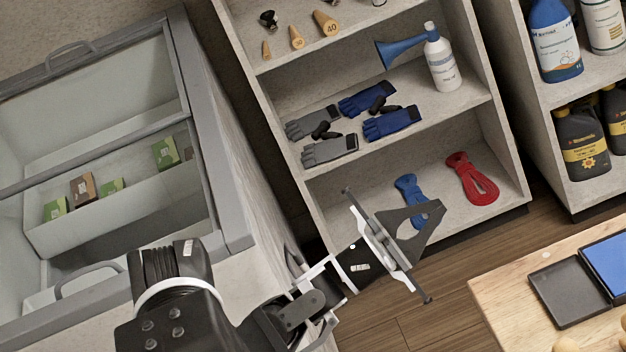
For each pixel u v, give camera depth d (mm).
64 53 2704
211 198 2027
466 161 3084
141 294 1248
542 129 2726
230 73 2906
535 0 2603
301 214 3188
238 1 2795
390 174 3169
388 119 2769
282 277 2103
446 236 2929
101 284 1910
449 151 3170
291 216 3185
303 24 2652
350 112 2857
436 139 3139
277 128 2649
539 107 2649
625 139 2872
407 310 2872
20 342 1892
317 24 2627
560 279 1448
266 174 3093
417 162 3167
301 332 1474
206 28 2826
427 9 2919
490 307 1458
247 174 2339
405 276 1421
